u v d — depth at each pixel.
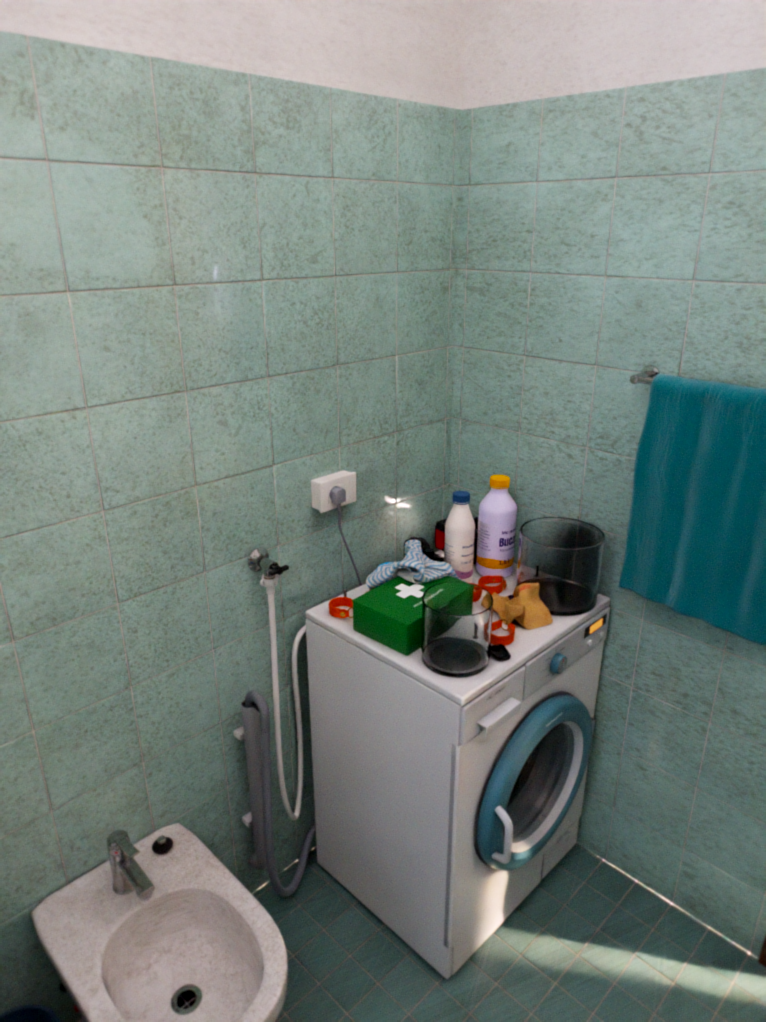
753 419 1.392
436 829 1.613
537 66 1.610
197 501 1.527
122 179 1.242
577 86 1.559
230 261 1.431
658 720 1.837
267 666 1.801
